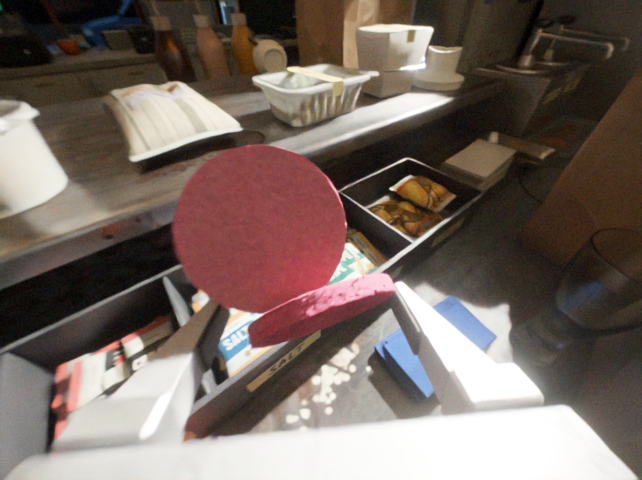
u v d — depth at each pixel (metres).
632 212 0.295
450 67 0.529
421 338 0.096
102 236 0.237
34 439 0.208
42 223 0.229
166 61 0.644
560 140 0.692
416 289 0.349
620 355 0.228
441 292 0.345
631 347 0.219
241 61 0.754
